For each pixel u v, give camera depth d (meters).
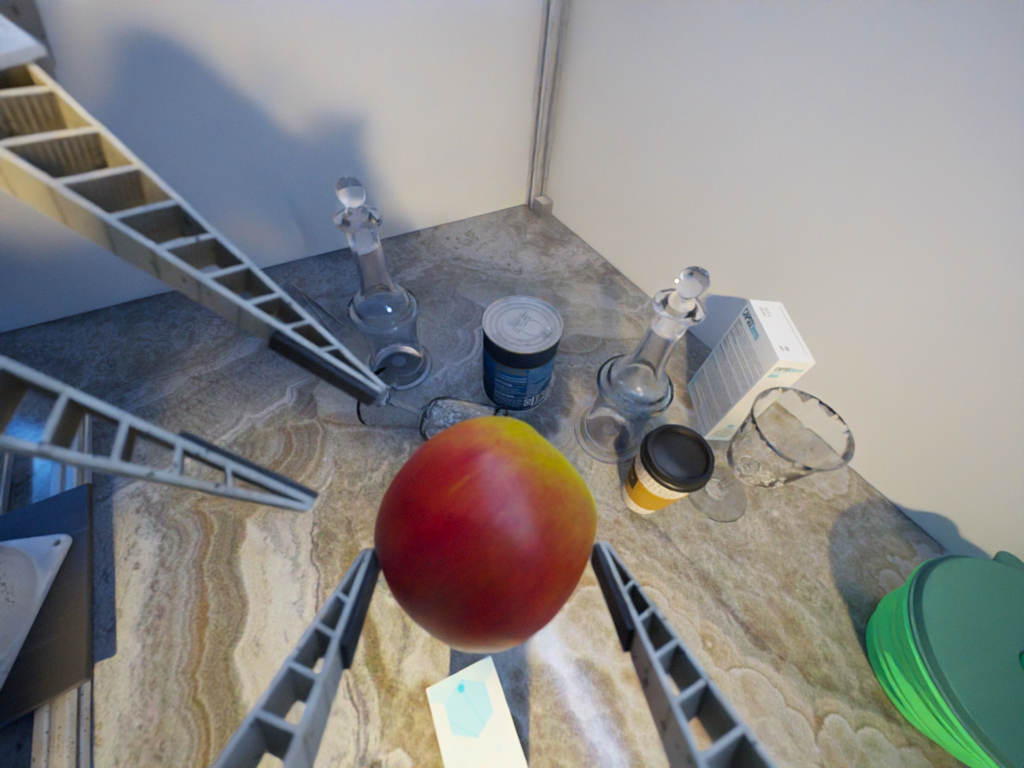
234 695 0.295
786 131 0.382
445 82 0.546
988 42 0.265
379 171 0.584
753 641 0.342
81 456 0.071
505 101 0.609
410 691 0.304
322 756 0.278
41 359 0.465
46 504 0.342
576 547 0.102
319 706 0.079
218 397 0.452
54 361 0.464
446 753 0.175
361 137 0.539
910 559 0.397
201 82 0.421
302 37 0.438
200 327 0.514
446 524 0.094
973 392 0.341
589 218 0.672
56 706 0.269
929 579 0.300
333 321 0.539
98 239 0.090
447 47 0.517
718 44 0.402
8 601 0.278
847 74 0.329
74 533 0.330
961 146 0.292
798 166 0.385
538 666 0.320
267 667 0.306
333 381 0.110
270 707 0.079
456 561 0.092
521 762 0.175
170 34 0.386
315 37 0.443
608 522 0.397
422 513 0.097
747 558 0.386
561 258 0.671
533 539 0.095
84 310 0.513
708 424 0.457
